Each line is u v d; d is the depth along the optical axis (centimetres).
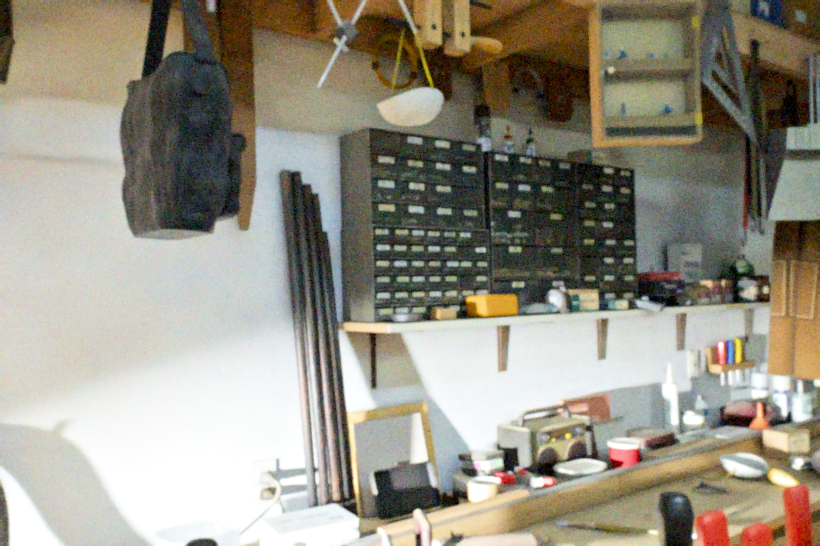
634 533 171.2
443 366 214.7
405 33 204.3
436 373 213.0
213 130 105.6
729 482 213.5
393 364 203.5
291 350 184.0
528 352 237.1
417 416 204.1
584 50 230.9
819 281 244.4
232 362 174.2
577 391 251.5
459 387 218.3
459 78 221.7
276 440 180.8
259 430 178.0
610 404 262.4
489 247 207.6
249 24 173.7
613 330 264.7
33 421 148.0
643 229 277.6
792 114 266.9
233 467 173.7
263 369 179.1
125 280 159.6
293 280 178.2
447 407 215.2
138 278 161.3
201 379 169.4
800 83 254.8
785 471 225.0
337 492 175.2
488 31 207.2
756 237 329.7
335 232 192.9
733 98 273.8
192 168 104.3
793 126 266.7
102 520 155.5
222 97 105.5
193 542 32.8
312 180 189.0
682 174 294.8
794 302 248.4
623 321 268.5
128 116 112.5
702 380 299.6
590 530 173.8
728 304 267.8
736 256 318.7
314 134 189.8
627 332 269.8
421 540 144.2
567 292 211.9
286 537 146.6
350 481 179.3
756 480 215.3
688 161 297.6
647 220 279.4
